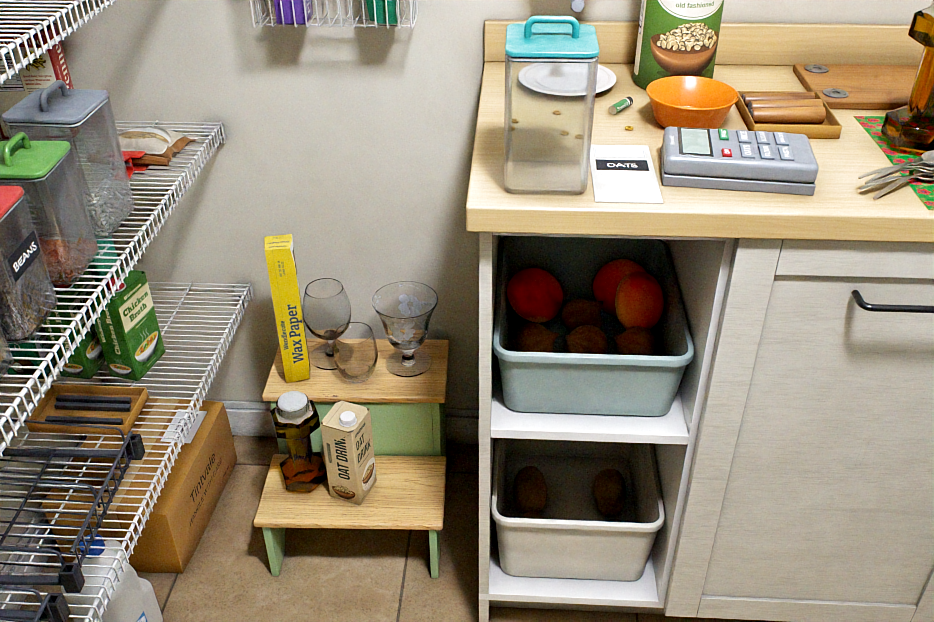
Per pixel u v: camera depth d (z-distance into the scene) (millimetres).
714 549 1454
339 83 1589
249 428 2076
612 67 1508
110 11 1539
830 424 1285
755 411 1279
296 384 1741
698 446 1317
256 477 1979
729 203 1099
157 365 1998
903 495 1358
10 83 1514
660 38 1357
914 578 1465
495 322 1357
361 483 1668
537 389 1340
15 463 1688
